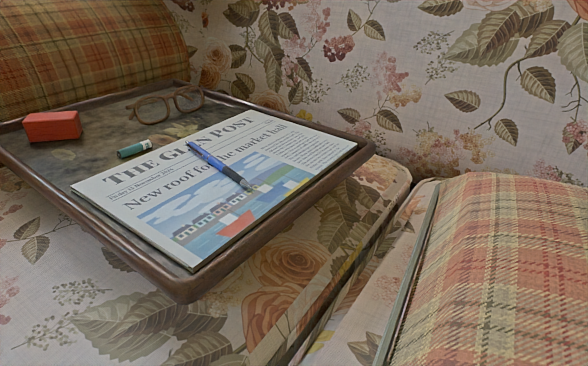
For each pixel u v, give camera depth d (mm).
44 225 427
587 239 281
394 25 590
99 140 495
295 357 314
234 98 615
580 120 485
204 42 820
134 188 388
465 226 332
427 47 569
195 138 495
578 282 245
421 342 259
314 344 327
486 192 376
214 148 471
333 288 395
